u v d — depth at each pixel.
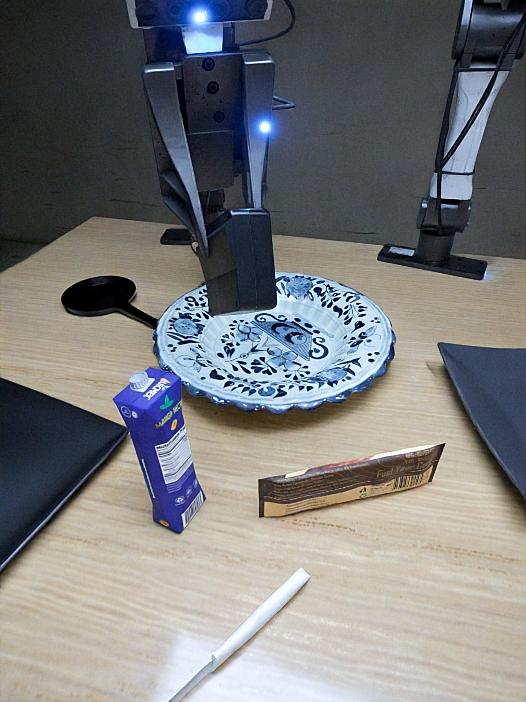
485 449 0.497
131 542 0.416
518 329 0.685
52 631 0.357
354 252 0.921
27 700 0.320
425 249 0.835
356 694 0.320
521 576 0.384
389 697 0.318
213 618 0.362
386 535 0.417
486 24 0.575
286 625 0.357
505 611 0.362
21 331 0.707
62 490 0.451
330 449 0.502
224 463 0.489
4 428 0.523
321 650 0.342
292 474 0.404
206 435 0.522
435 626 0.354
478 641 0.345
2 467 0.475
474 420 0.490
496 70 0.535
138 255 0.929
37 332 0.704
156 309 0.753
